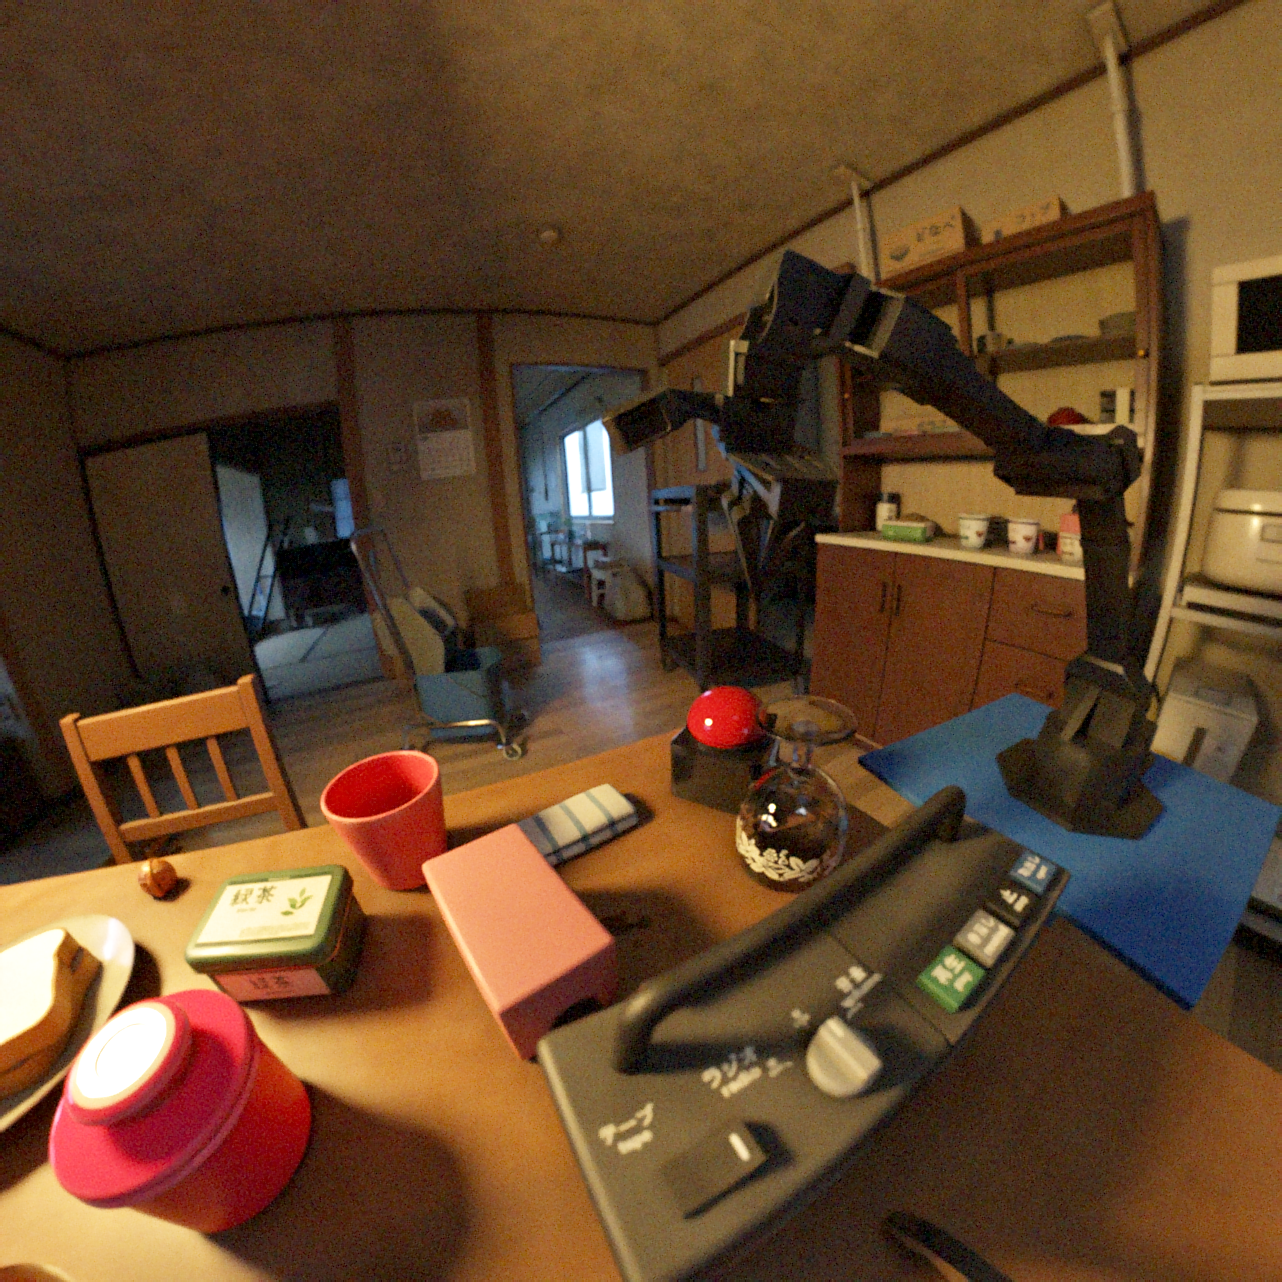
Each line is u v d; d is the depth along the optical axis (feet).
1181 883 0.770
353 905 0.927
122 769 5.269
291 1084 0.490
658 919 1.004
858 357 0.725
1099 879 0.898
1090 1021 0.506
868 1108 0.278
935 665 4.051
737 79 2.688
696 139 3.575
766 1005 0.409
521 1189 0.440
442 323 7.677
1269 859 1.599
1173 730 2.063
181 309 4.782
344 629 13.972
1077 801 1.165
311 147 2.848
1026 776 1.398
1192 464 1.723
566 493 18.545
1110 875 0.895
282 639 13.377
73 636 4.891
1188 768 1.181
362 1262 0.313
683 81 2.747
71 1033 0.484
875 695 4.852
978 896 0.484
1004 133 2.573
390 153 3.257
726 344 0.762
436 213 4.528
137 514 5.951
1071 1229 0.253
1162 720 2.136
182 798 4.703
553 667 9.219
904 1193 0.369
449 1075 0.622
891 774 1.635
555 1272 0.331
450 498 8.763
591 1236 0.377
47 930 0.596
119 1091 0.274
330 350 6.888
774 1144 0.266
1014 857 0.529
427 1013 0.749
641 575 13.128
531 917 0.753
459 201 4.372
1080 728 1.257
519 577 9.822
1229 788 1.004
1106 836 1.031
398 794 1.288
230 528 15.197
